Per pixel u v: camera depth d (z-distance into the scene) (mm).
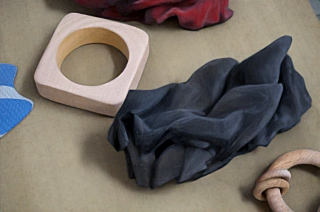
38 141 532
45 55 547
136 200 501
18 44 588
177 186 507
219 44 583
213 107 506
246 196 501
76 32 565
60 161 521
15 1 617
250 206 496
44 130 538
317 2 1732
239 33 589
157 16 579
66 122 542
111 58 577
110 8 598
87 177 513
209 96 515
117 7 592
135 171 487
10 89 557
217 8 581
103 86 530
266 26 593
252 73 504
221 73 514
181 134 465
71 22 567
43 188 509
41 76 535
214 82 512
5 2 616
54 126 540
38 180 513
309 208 494
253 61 500
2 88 557
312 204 496
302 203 497
